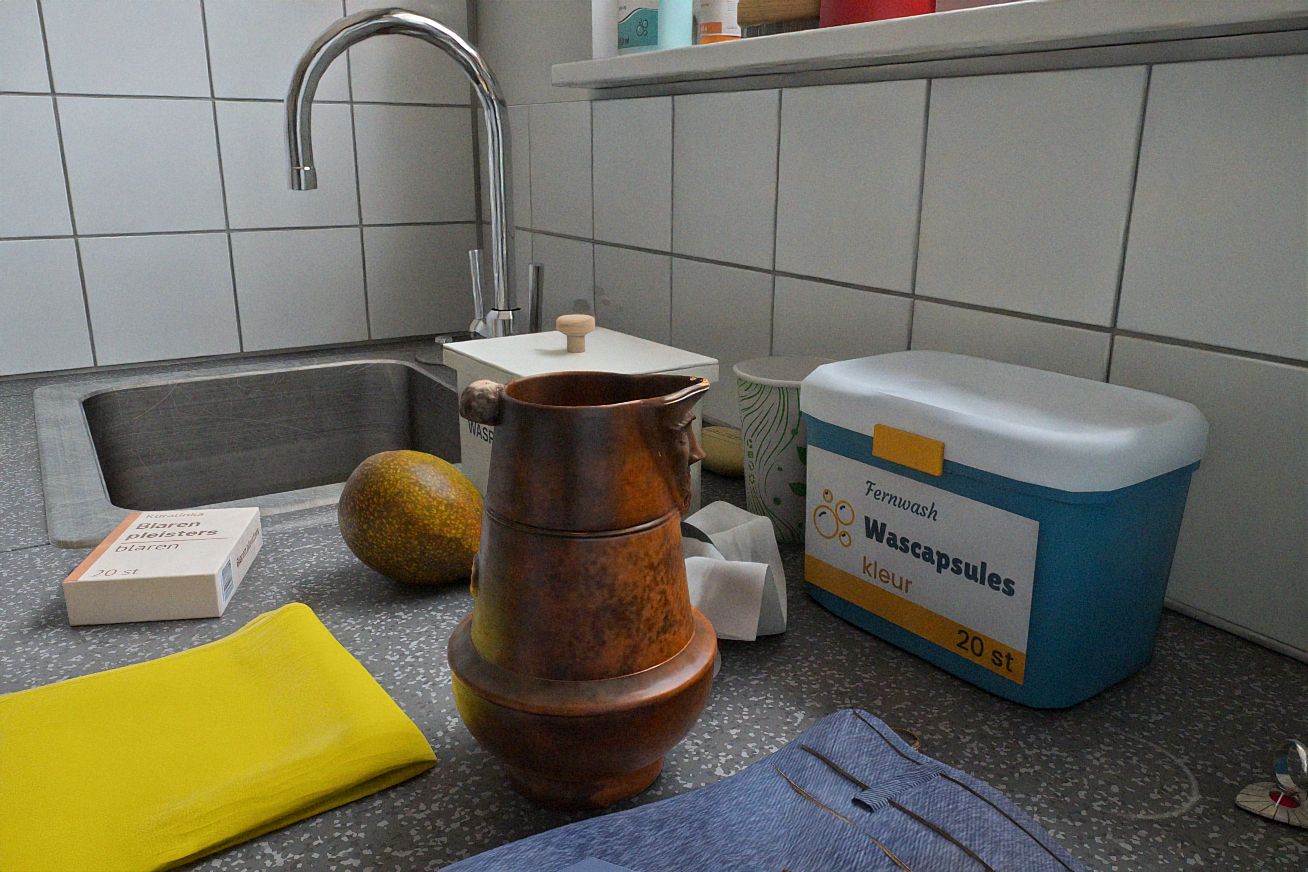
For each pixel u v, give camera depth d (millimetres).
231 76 1099
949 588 468
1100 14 493
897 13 651
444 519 547
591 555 347
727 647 508
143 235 1094
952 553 462
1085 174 558
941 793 316
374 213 1218
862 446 496
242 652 482
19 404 963
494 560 361
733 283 851
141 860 347
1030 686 448
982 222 622
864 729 356
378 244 1230
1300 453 483
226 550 558
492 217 978
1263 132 476
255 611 543
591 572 348
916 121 655
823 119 729
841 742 345
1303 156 463
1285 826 377
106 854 349
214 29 1079
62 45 1010
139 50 1047
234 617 536
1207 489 525
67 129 1030
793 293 786
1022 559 431
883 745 349
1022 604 436
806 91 740
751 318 837
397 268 1250
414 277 1265
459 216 1277
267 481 1125
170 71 1066
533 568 350
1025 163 589
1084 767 412
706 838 304
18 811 368
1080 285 570
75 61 1019
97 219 1063
